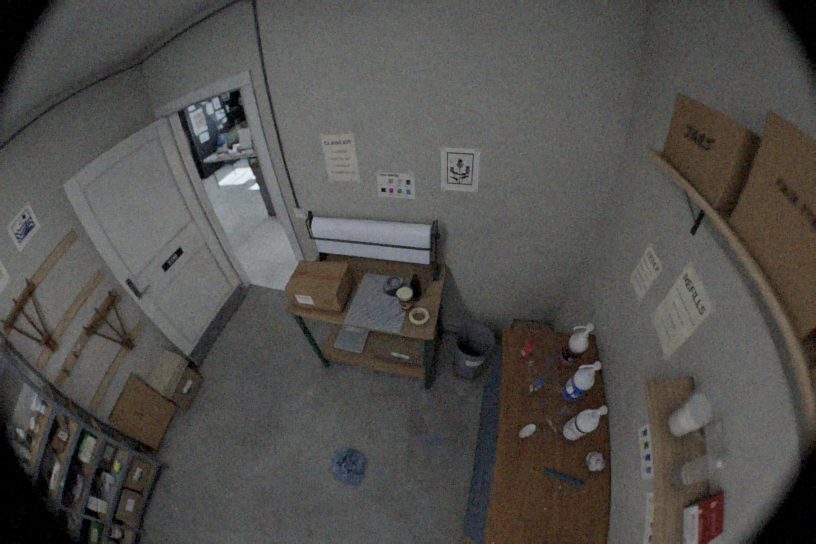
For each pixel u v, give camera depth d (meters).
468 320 2.285
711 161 0.352
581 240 1.544
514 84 1.077
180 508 1.036
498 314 2.159
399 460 1.611
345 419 1.848
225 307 2.496
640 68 0.816
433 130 1.321
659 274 0.818
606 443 0.857
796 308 0.122
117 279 1.354
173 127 1.593
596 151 1.173
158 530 0.777
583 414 0.844
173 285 1.841
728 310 0.427
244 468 1.461
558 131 1.169
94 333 1.068
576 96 1.028
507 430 0.993
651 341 0.802
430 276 1.810
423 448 1.674
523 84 1.066
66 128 0.675
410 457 1.626
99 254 1.174
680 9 0.397
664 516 0.261
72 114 0.687
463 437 1.718
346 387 2.052
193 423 1.661
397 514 1.308
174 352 1.938
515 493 0.781
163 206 1.660
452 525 1.230
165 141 1.530
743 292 0.375
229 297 2.551
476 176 1.441
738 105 0.322
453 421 1.817
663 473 0.352
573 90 1.014
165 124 1.480
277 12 0.967
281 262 3.209
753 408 0.233
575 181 1.315
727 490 0.179
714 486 0.233
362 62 1.137
